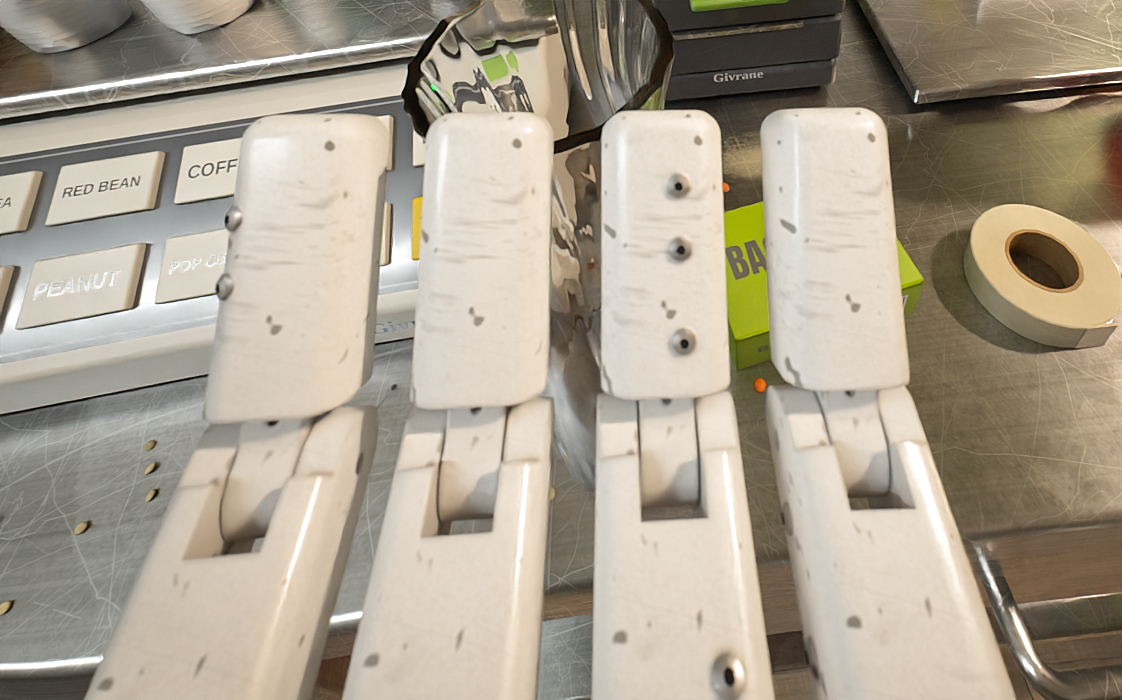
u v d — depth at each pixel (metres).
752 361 0.268
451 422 0.061
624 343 0.062
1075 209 0.316
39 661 0.221
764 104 0.399
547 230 0.066
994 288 0.270
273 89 0.321
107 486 0.263
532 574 0.054
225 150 0.299
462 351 0.060
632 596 0.052
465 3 0.332
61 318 0.271
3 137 0.313
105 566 0.242
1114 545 0.239
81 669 0.220
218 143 0.301
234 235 0.062
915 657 0.050
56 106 0.311
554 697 0.631
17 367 0.268
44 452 0.277
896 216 0.323
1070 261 0.281
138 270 0.281
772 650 0.640
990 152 0.350
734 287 0.271
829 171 0.067
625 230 0.064
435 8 0.332
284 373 0.059
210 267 0.277
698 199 0.065
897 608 0.052
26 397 0.275
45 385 0.271
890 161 0.352
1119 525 0.223
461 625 0.050
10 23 0.318
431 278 0.062
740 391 0.264
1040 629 0.635
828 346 0.063
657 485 0.060
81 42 0.335
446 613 0.051
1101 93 0.377
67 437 0.281
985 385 0.257
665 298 0.063
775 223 0.068
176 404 0.286
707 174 0.066
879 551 0.055
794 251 0.066
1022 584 0.300
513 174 0.064
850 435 0.063
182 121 0.311
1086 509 0.224
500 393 0.060
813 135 0.067
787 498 0.062
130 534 0.249
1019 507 0.225
